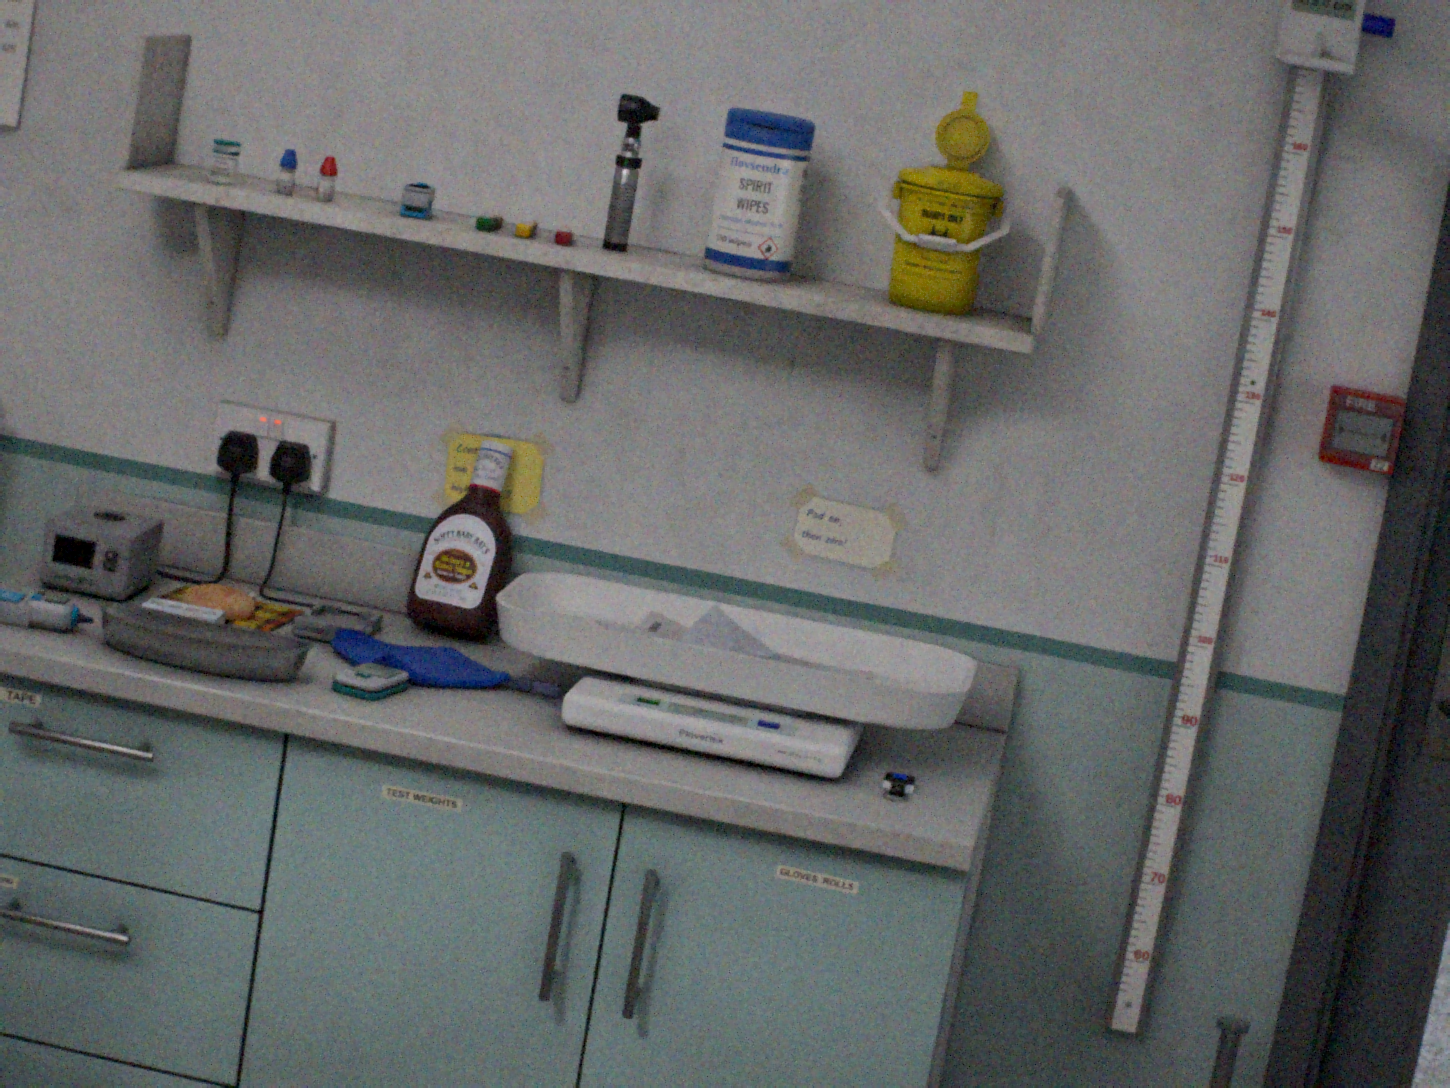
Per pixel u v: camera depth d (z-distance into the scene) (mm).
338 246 4138
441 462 4160
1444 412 3955
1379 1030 4166
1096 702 4082
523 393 4131
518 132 4082
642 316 4094
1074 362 4023
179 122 4144
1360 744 4031
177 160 4152
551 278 4104
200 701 3646
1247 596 4034
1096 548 4053
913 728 3747
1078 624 4071
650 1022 3656
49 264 4198
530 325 4116
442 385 4145
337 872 3684
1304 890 4078
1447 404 3955
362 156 4116
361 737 3624
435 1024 3694
